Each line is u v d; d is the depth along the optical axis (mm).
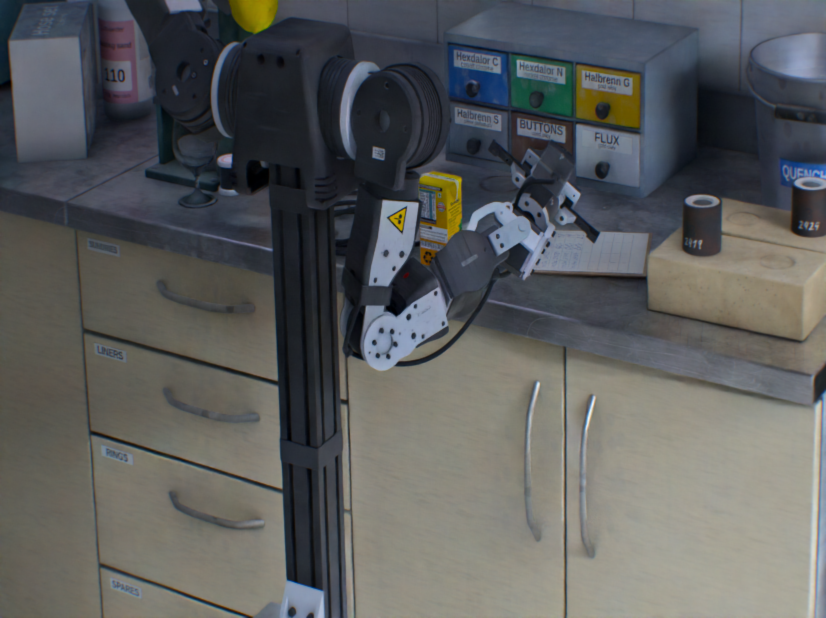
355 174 2456
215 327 3146
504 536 2930
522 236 2537
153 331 3222
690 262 2721
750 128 3313
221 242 3071
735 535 2713
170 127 3336
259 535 3200
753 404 2650
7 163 3413
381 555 3069
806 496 2639
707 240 2732
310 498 2660
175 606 3345
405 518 3025
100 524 3398
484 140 3293
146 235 3153
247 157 2529
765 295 2670
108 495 3370
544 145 3232
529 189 2616
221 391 3172
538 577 2914
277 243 2576
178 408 3188
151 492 3312
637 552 2808
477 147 3278
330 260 2600
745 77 3012
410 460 2993
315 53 2467
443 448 2954
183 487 3269
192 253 3109
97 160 3410
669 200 3146
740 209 2891
